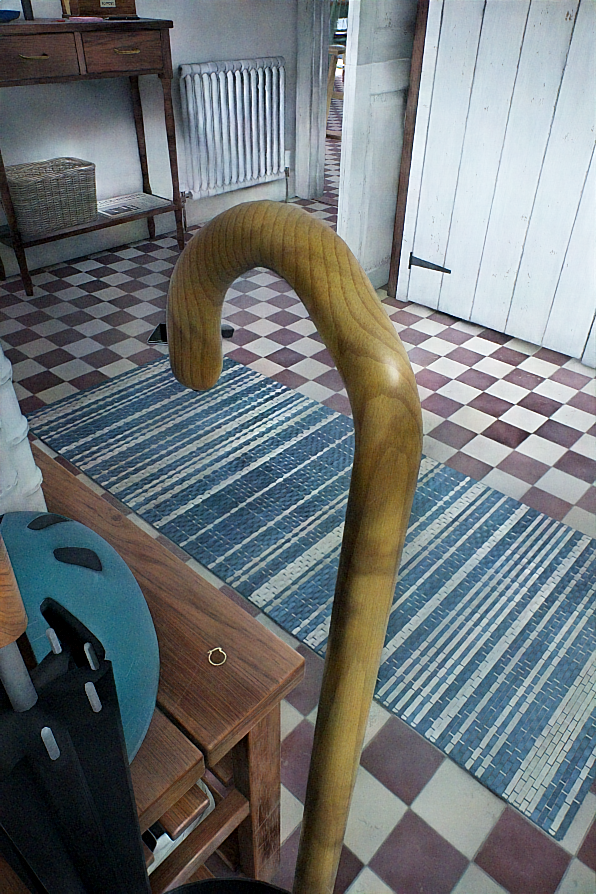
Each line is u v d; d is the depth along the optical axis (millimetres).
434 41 1884
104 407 1734
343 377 210
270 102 2964
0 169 2074
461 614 1194
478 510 1425
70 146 2462
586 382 1906
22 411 1720
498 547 1333
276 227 211
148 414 1711
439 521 1400
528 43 1719
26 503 679
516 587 1251
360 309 202
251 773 644
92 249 2690
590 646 1139
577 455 1610
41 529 523
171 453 1577
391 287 2367
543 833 894
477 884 842
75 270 2540
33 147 2363
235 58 2847
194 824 807
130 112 2586
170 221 2924
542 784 944
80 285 2420
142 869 323
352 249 2202
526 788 939
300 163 3339
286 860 860
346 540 234
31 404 1749
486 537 1362
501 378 1917
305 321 2207
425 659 1109
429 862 861
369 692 270
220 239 229
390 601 247
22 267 2265
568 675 1091
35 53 2009
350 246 2186
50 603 478
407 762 970
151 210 2567
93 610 484
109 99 2500
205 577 1259
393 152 2172
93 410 1725
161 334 2082
